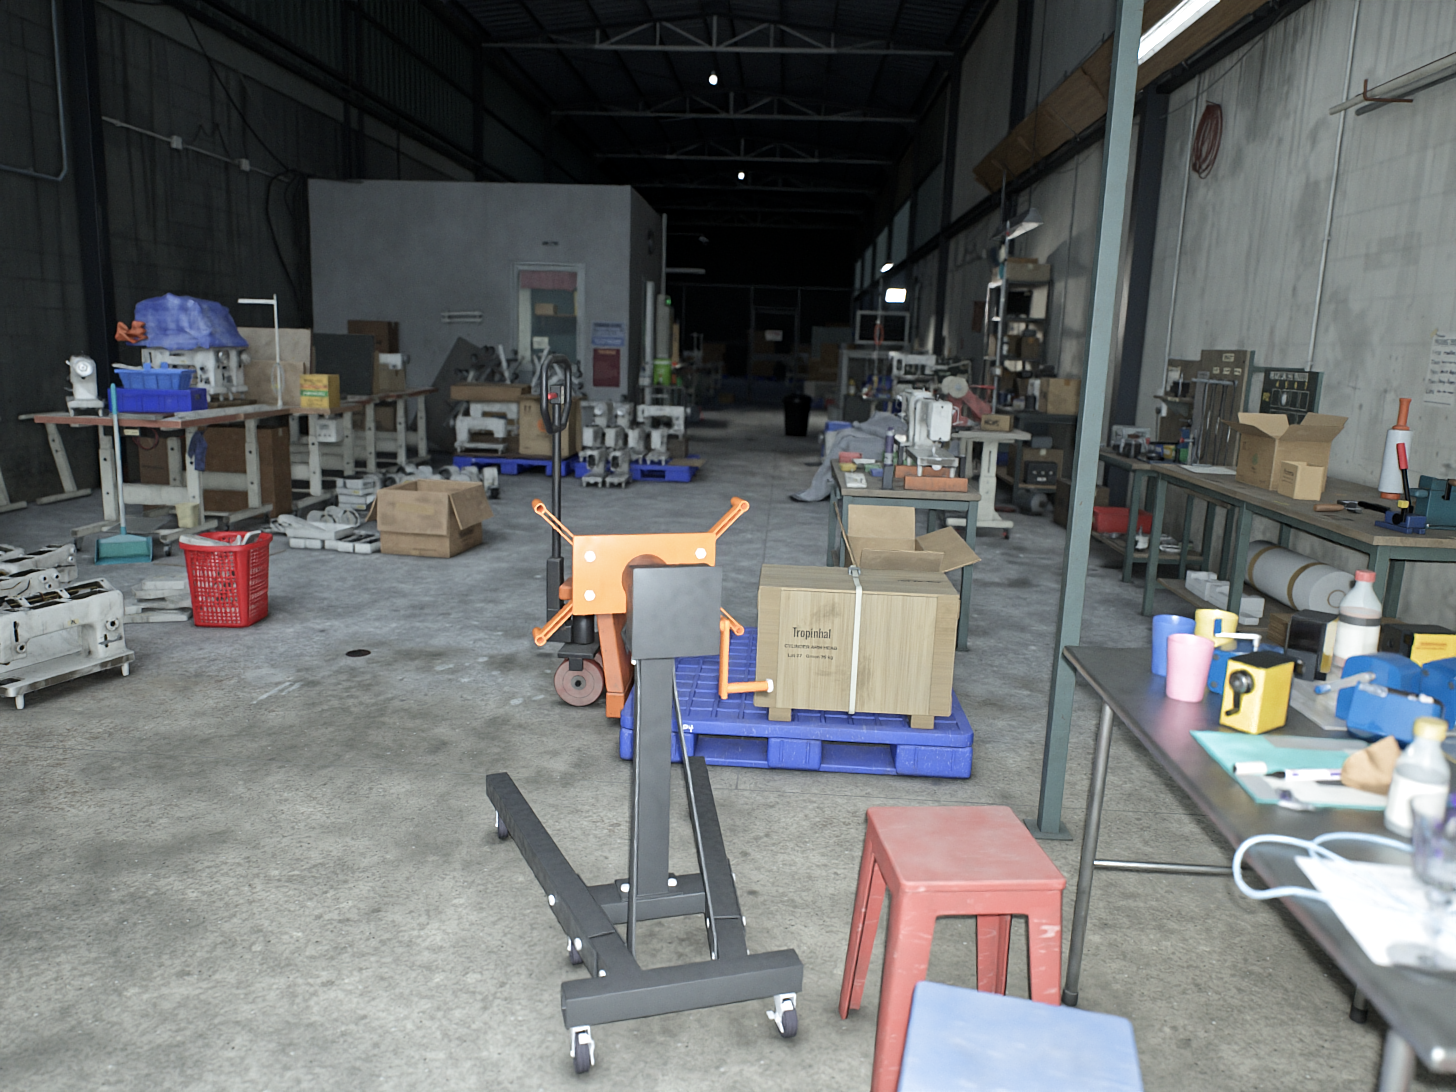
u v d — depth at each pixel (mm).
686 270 20569
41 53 7231
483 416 9974
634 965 1888
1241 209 5866
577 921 2026
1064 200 9766
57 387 7573
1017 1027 1296
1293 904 1087
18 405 7190
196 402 5959
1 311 6988
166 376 5839
